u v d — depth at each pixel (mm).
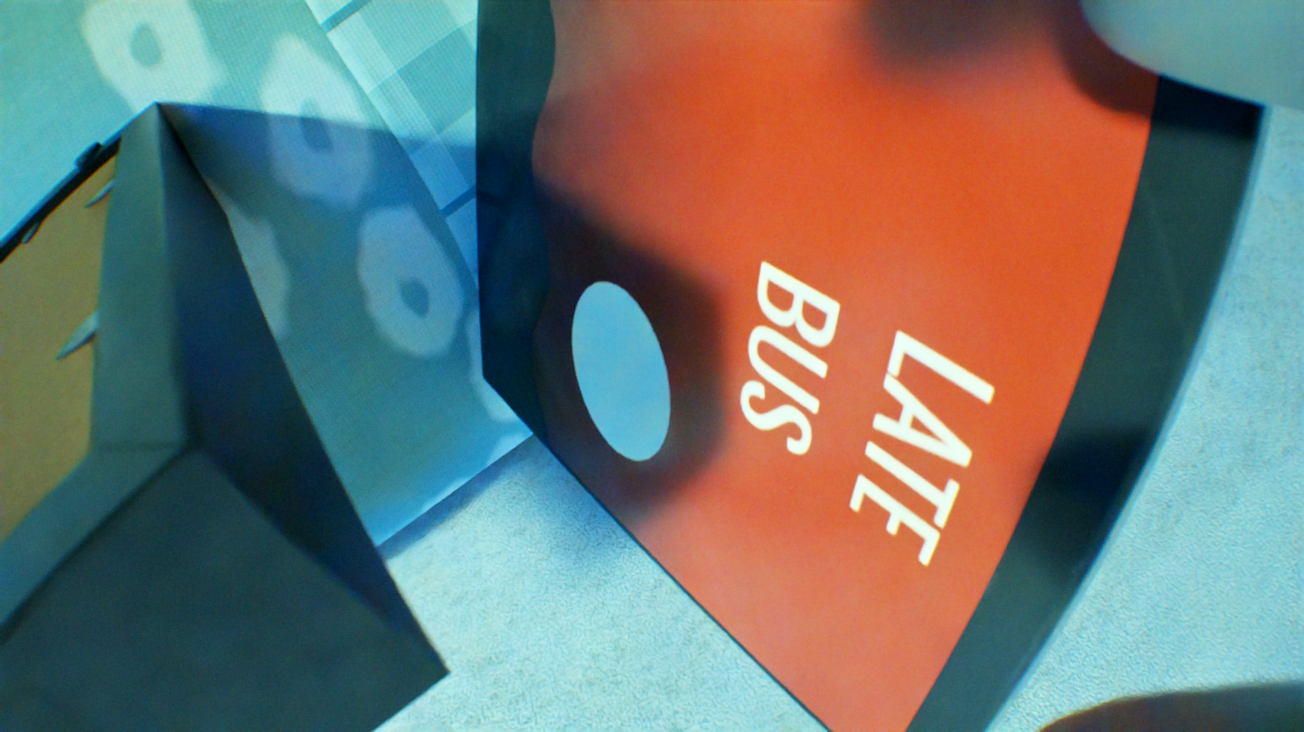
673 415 143
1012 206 75
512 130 168
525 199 171
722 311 123
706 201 119
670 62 116
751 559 134
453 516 307
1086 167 66
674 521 153
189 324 56
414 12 161
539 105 155
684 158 120
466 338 219
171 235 70
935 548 97
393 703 61
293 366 186
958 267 84
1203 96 52
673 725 224
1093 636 205
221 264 99
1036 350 77
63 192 117
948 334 88
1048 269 74
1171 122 56
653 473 155
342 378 198
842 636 118
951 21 74
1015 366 80
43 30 104
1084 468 75
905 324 93
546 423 193
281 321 178
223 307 79
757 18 98
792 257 107
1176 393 65
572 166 150
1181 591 203
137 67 124
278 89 150
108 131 126
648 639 249
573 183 151
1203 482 229
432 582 285
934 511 96
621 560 275
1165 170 59
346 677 56
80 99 118
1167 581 208
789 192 104
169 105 134
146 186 82
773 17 96
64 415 54
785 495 122
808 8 90
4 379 67
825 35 90
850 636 116
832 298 102
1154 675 187
